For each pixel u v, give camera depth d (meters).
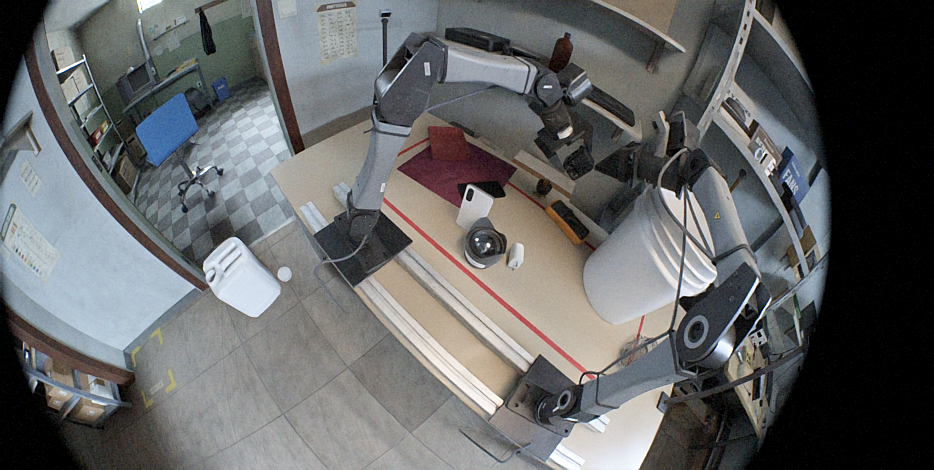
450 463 0.712
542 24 0.829
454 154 0.896
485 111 1.423
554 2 0.707
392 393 0.943
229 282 0.842
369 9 0.923
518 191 0.799
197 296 1.110
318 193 0.752
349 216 0.479
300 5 0.699
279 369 0.952
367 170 0.420
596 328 0.494
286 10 0.667
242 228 1.465
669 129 0.259
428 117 1.070
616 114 0.651
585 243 0.671
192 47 2.105
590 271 0.559
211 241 1.374
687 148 0.215
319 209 0.712
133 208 0.637
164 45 1.683
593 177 1.083
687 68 0.400
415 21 1.149
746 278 0.058
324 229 0.613
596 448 0.279
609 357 0.436
